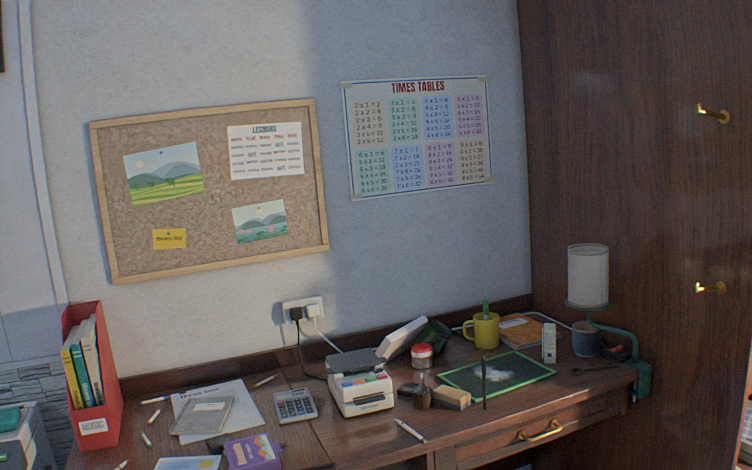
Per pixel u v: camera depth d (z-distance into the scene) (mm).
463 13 1720
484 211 1862
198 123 1477
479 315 1724
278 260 1633
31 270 1370
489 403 1352
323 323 1716
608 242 1569
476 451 1295
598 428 1713
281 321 1666
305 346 1688
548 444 2001
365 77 1639
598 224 1599
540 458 2064
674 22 1205
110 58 1371
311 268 1674
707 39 1127
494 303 1915
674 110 1263
